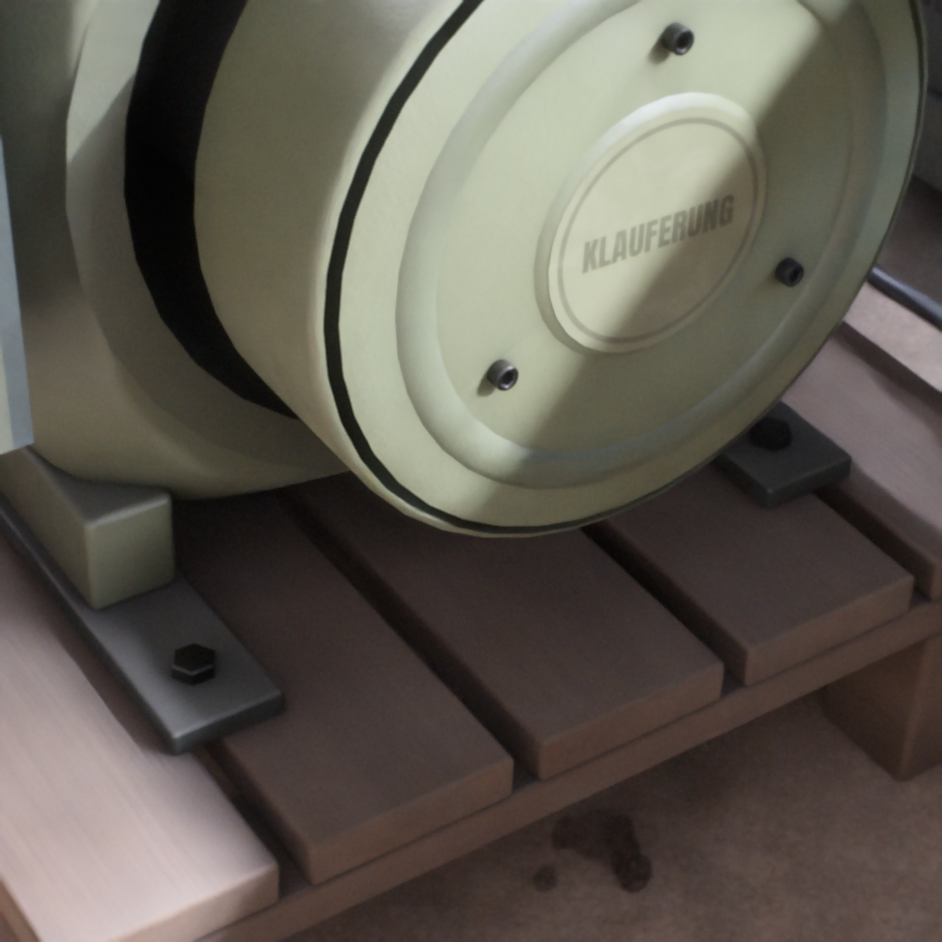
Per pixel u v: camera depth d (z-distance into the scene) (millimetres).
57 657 927
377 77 703
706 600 967
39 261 820
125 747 887
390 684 920
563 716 908
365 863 872
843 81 808
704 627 967
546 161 747
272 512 1006
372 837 864
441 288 751
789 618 959
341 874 867
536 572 978
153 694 894
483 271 758
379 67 703
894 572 985
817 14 780
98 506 910
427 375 766
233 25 819
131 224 1042
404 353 755
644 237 789
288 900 857
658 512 1014
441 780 877
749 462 1025
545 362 799
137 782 872
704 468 1040
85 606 934
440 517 830
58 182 795
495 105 717
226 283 789
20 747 885
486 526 848
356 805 866
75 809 860
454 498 813
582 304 789
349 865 865
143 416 866
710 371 854
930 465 1047
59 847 844
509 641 942
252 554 982
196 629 925
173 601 938
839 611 965
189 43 843
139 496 916
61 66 767
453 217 737
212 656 903
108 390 854
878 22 801
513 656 935
